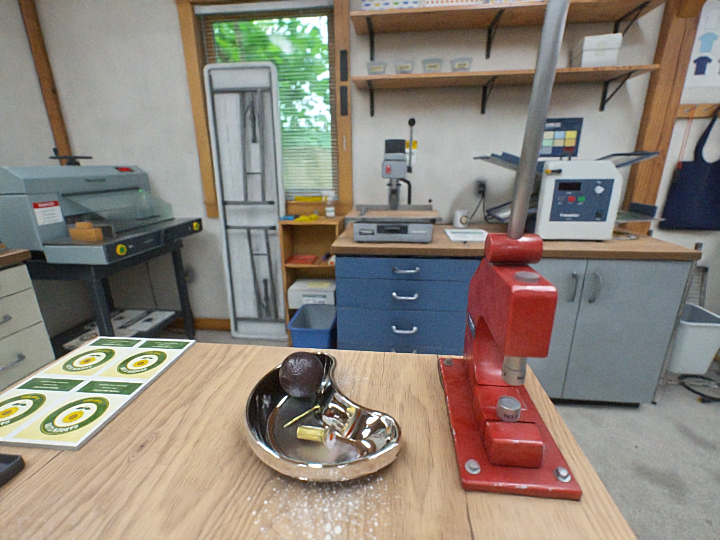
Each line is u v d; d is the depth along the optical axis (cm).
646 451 150.7
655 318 156.6
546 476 39.0
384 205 185.8
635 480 137.1
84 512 36.9
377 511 36.7
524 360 39.7
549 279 156.8
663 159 191.9
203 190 232.2
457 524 35.3
